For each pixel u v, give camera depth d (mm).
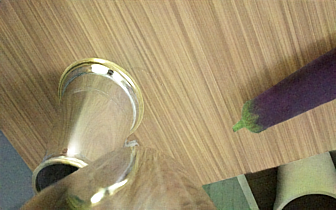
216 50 458
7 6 460
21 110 542
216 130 518
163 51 466
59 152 404
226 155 539
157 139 539
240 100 490
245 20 434
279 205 1561
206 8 432
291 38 438
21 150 583
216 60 464
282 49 447
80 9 451
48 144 427
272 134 511
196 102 499
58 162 393
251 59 458
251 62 460
